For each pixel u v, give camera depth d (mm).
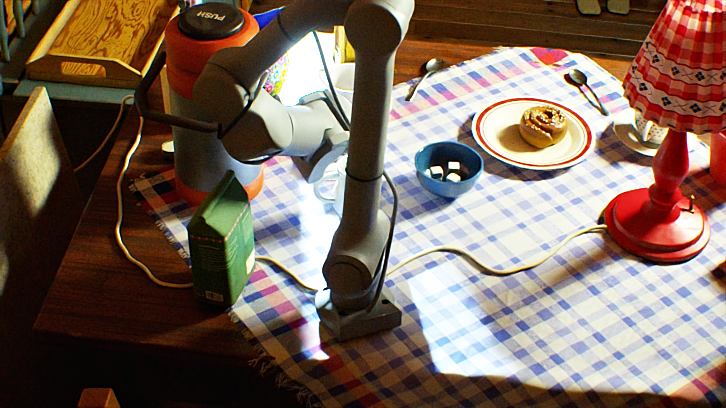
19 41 2725
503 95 2075
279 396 1704
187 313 1658
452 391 1583
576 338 1636
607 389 1561
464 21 3691
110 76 2567
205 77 1451
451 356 1607
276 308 1669
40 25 2780
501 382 1568
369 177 1499
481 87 2092
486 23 3686
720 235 1806
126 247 1758
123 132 1972
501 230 1805
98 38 2723
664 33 1582
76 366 2001
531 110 1975
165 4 2842
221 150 1755
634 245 1765
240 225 1625
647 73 1612
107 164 1907
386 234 1615
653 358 1608
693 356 1611
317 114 1609
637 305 1687
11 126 2633
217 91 1453
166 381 1715
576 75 2125
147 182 1873
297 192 1862
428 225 1810
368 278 1557
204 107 1474
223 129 1510
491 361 1597
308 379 1611
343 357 1593
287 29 1397
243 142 1499
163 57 1747
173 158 1909
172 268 1727
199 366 1686
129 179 1879
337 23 1401
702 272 1741
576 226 1815
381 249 1585
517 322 1658
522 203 1854
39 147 1902
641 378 1577
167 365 1693
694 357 1610
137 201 1839
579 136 1967
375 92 1417
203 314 1658
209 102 1465
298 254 1755
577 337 1637
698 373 1588
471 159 1878
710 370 1592
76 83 2593
